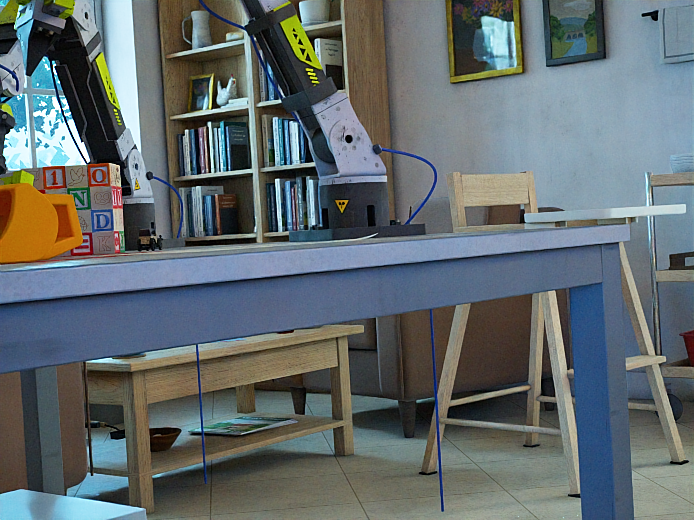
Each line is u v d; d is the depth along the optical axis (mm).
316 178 5486
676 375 4141
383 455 3902
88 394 3371
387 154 5418
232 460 3973
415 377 4128
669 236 4652
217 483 3618
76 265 870
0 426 2747
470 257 1262
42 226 1254
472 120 5182
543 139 4972
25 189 1237
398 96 5420
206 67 6117
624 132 4745
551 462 3631
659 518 2897
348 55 5223
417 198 5386
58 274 852
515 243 1310
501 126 5093
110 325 899
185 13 6051
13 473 2780
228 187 6068
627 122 4734
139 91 5850
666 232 4659
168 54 5953
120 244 1655
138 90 5845
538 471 3514
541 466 3582
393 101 5438
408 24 5363
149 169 5884
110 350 898
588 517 1509
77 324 876
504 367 4372
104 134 1894
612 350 1491
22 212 1232
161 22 5926
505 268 1312
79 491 3622
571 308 1508
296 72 1591
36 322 849
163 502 3401
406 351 4115
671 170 4632
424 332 4154
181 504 3362
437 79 5283
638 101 4700
